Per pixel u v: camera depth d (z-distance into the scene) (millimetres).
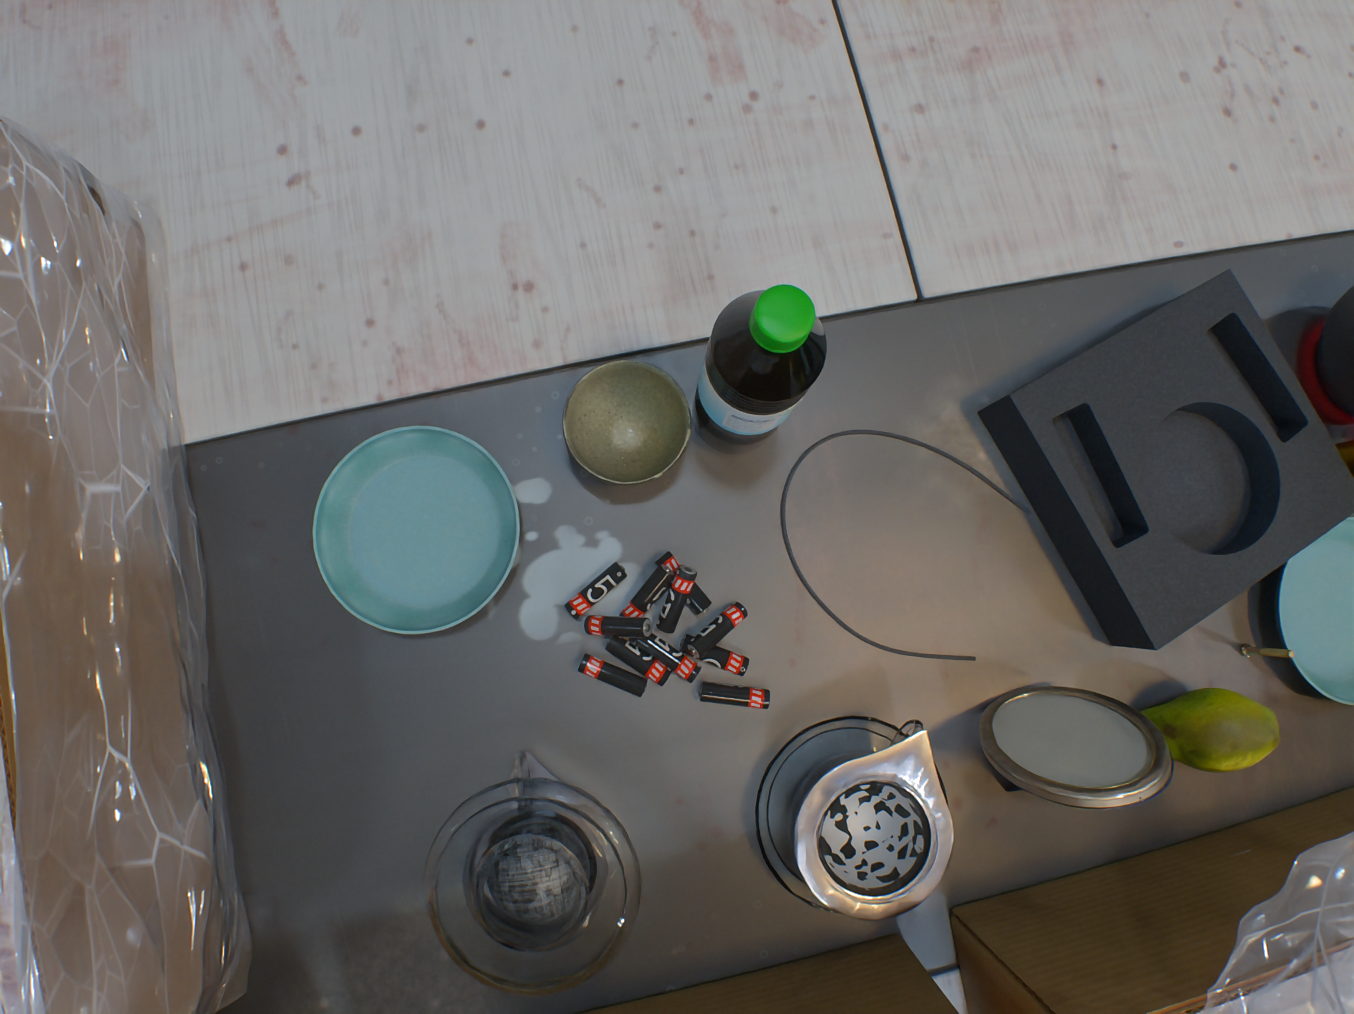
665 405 511
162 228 541
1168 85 581
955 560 529
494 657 512
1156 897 444
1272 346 503
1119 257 561
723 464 532
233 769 498
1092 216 564
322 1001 481
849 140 565
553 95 562
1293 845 459
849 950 488
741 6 576
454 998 485
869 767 449
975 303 552
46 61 555
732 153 560
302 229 543
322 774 499
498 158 554
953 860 505
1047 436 490
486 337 538
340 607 513
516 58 565
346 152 552
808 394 540
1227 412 504
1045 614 527
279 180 548
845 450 536
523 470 528
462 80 561
